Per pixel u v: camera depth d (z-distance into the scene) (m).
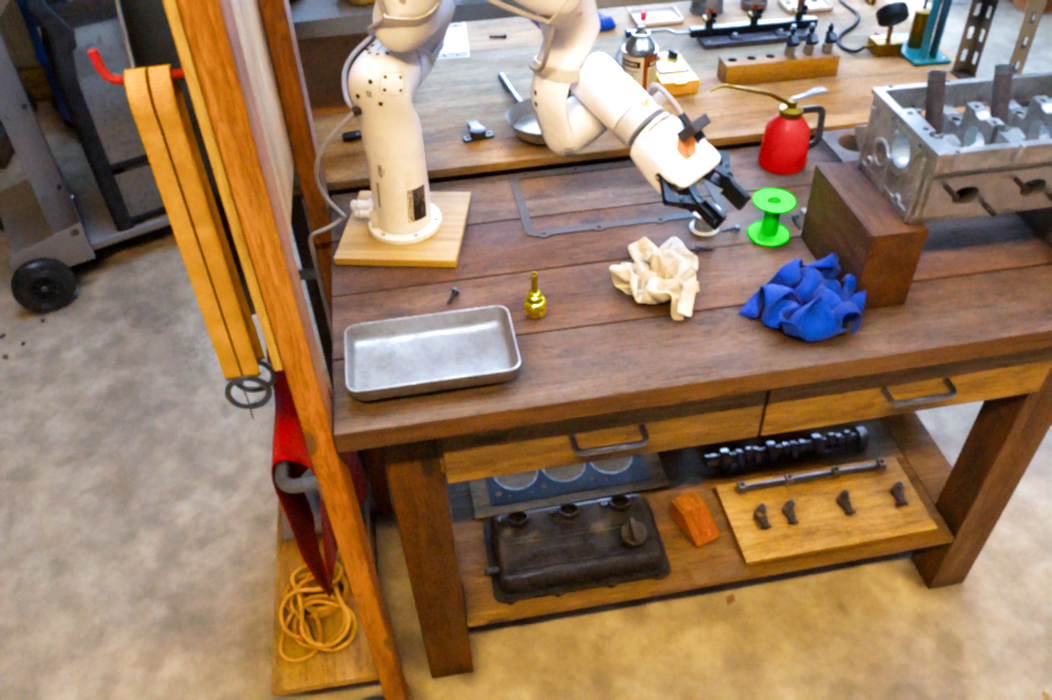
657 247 1.467
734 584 1.972
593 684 1.810
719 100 1.796
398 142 1.358
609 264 1.437
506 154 1.662
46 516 2.167
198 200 0.949
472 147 1.685
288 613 1.750
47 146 2.647
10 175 3.395
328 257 1.619
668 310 1.348
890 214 1.276
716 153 1.275
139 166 2.757
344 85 1.335
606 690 1.800
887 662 1.820
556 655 1.861
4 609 1.974
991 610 1.897
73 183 3.330
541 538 1.782
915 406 1.449
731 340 1.295
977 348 1.287
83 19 2.493
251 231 0.961
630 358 1.273
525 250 1.472
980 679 1.782
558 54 1.253
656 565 1.761
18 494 2.221
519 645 1.881
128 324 2.703
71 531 2.132
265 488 2.215
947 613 1.897
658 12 2.129
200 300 1.037
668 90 1.805
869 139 1.337
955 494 1.785
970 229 1.480
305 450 1.355
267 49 1.329
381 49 1.295
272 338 1.066
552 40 1.245
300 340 1.075
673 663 1.838
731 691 1.788
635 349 1.287
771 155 1.606
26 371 2.561
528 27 2.092
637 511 1.823
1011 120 1.323
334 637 1.693
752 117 1.740
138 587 2.011
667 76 1.814
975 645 1.838
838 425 2.043
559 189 1.605
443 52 2.003
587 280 1.408
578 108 1.331
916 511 1.843
